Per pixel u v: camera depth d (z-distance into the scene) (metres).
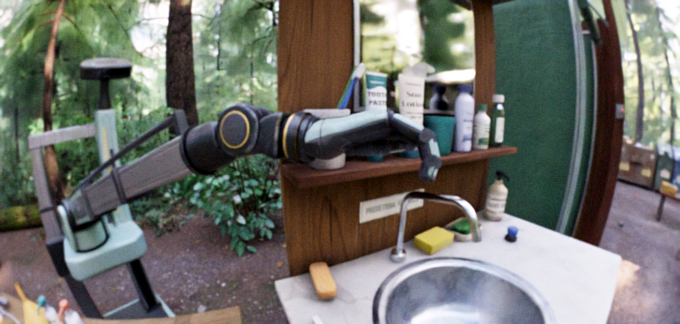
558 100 0.812
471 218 0.347
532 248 0.513
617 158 1.024
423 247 0.558
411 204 0.595
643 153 2.685
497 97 0.620
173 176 0.328
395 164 0.420
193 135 0.303
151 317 0.831
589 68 1.156
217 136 0.289
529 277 0.407
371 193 0.527
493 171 1.178
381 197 0.543
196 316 0.390
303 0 0.378
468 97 0.535
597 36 0.889
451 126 0.490
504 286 0.423
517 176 1.051
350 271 0.495
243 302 1.362
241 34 4.838
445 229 0.637
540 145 0.924
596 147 1.287
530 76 0.919
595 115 1.172
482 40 0.632
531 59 0.894
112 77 0.609
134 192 0.364
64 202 0.450
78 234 0.482
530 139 0.970
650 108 7.184
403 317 0.456
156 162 0.331
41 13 1.066
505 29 0.978
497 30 1.021
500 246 0.547
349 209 0.508
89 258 0.489
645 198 2.247
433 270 0.503
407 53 0.495
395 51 0.479
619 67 0.892
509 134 1.072
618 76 0.920
